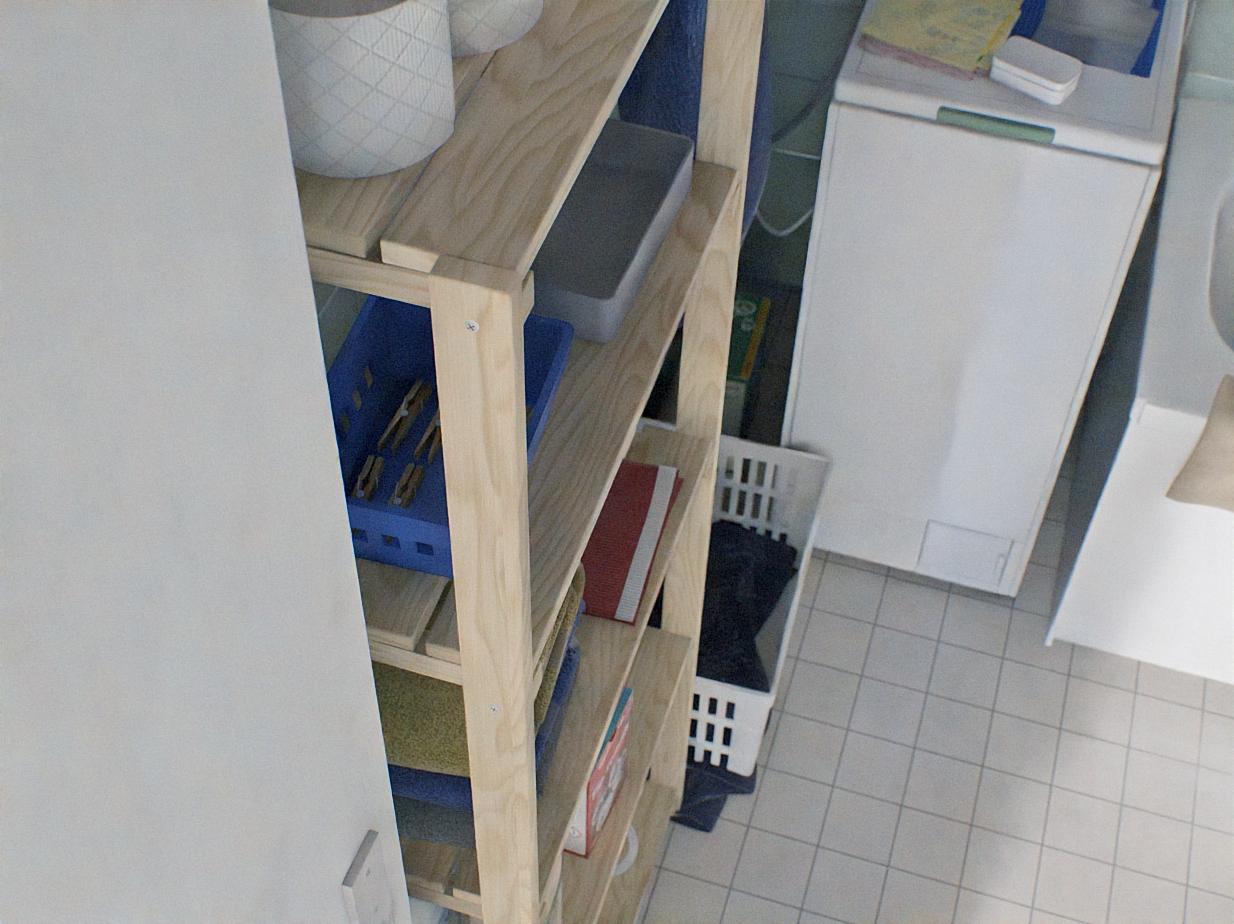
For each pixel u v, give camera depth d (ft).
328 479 2.591
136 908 2.328
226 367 2.143
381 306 4.013
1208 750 7.887
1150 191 6.404
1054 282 6.863
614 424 4.085
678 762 7.234
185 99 1.864
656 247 4.455
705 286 5.138
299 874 2.970
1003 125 6.347
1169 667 8.197
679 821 7.561
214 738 2.432
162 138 1.838
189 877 2.483
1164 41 6.709
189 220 1.946
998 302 7.030
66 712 1.980
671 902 7.305
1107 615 7.918
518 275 2.704
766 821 7.582
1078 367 7.155
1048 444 7.540
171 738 2.288
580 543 3.834
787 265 9.891
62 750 1.996
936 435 7.716
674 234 4.563
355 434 3.944
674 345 9.227
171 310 1.963
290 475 2.442
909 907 7.315
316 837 3.006
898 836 7.546
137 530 2.029
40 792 1.971
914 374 7.479
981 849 7.512
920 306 7.177
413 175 2.929
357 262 2.816
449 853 4.584
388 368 4.096
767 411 9.297
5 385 1.675
